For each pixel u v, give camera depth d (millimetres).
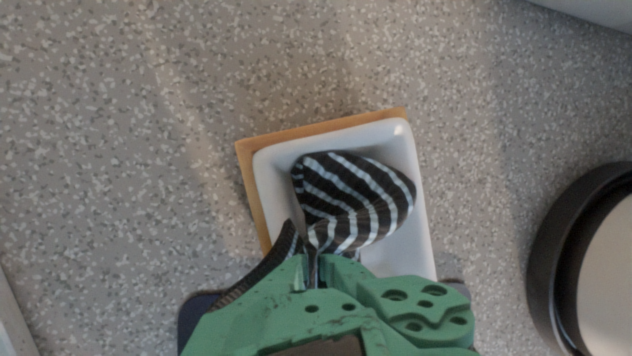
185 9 188
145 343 204
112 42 182
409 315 70
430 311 70
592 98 261
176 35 188
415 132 229
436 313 69
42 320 189
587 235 238
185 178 198
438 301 74
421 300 75
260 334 67
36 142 179
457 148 238
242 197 207
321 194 173
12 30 171
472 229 249
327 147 167
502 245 257
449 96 232
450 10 225
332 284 137
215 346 74
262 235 172
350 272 124
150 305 202
